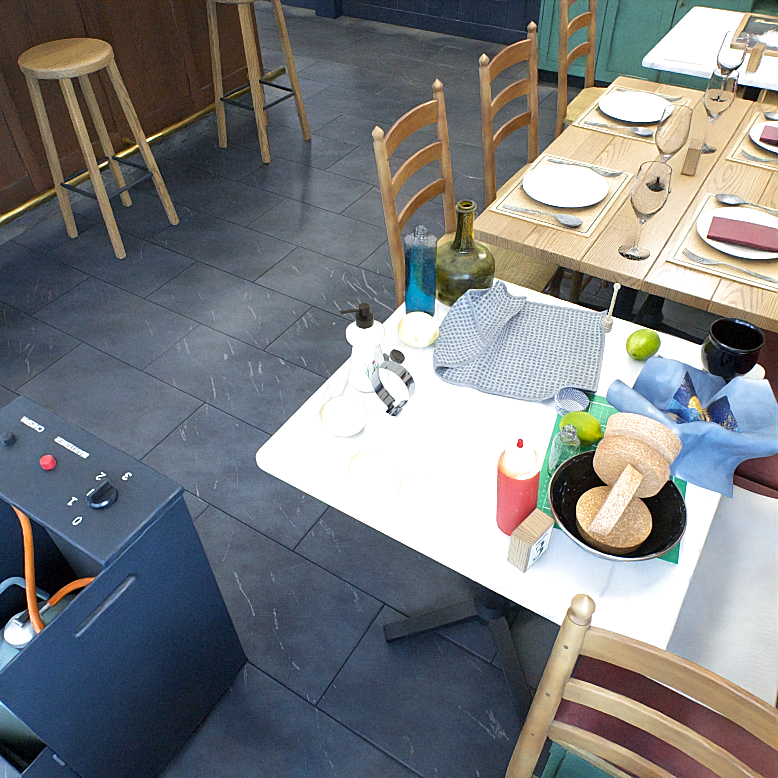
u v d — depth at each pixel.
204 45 3.535
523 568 0.975
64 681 1.069
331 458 1.142
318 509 1.981
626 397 1.106
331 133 3.707
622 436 0.984
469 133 3.670
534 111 2.380
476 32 4.639
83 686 1.115
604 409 1.202
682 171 1.782
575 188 1.721
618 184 1.750
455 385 1.256
